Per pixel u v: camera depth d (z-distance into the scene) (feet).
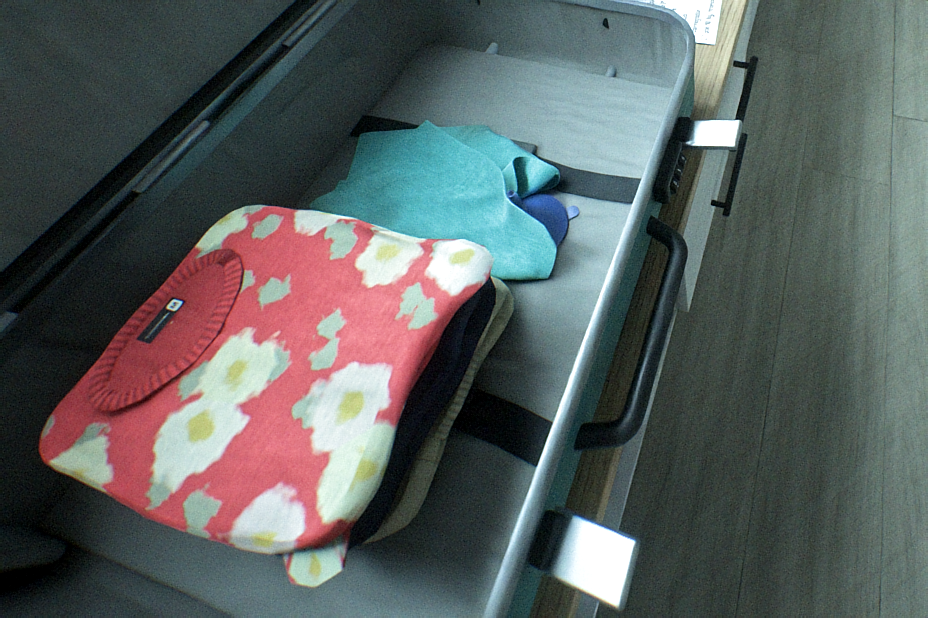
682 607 2.109
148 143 1.193
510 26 1.707
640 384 0.993
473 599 0.922
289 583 0.943
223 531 0.740
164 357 0.899
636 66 1.681
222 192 1.285
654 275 1.320
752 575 2.162
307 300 0.956
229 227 1.055
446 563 0.953
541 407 1.102
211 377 0.880
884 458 2.393
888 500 2.299
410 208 1.331
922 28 4.100
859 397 2.547
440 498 1.012
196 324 0.931
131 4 1.109
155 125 1.171
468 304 1.008
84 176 1.069
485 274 0.973
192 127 1.211
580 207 1.387
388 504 0.872
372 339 0.885
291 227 1.045
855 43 4.023
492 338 1.120
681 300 2.458
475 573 0.943
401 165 1.452
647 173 1.117
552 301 1.237
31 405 1.011
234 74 1.301
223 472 0.779
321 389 0.842
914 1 4.297
